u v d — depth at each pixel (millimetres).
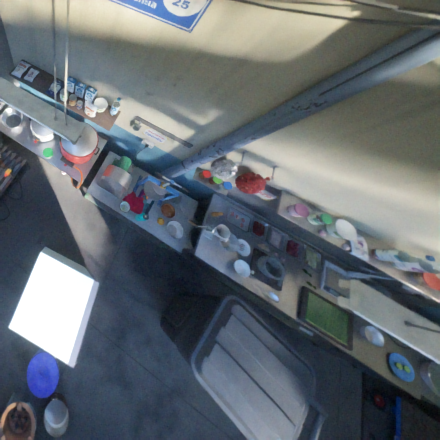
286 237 2363
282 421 1516
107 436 2250
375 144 1241
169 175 2631
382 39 921
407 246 1651
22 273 2873
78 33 1860
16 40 2468
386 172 1324
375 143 1237
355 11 904
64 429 2211
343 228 1704
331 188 1633
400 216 1495
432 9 797
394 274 1647
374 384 2401
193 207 2679
